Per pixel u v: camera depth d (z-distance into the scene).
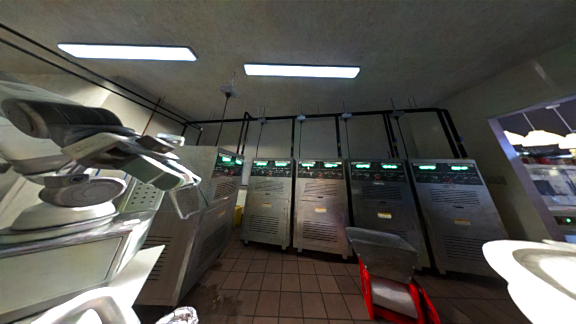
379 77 1.321
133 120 1.567
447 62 1.124
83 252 0.288
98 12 0.843
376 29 0.888
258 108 2.055
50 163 0.294
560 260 0.128
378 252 0.818
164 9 0.815
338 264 1.152
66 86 1.373
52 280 0.261
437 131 1.717
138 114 1.615
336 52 1.065
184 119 2.124
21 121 0.147
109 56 1.122
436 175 1.225
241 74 1.343
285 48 1.045
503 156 1.175
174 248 0.762
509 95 1.162
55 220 0.290
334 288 0.909
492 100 1.259
